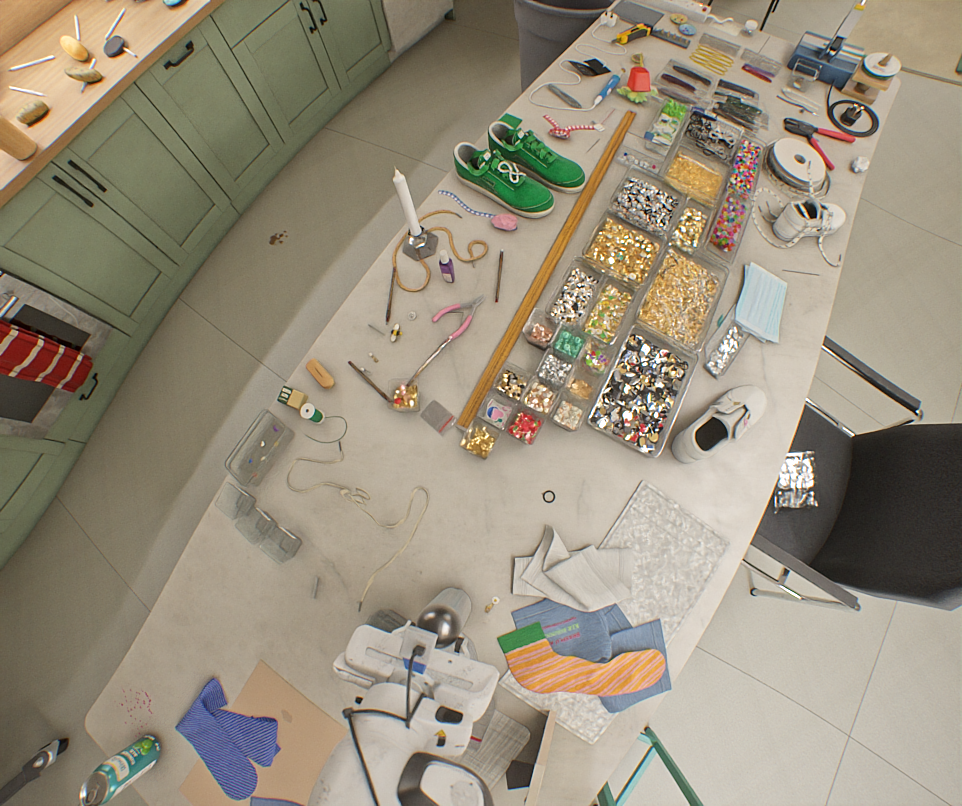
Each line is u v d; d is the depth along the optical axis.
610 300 0.910
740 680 1.322
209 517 0.867
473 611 0.786
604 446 0.848
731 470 0.814
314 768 0.712
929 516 0.771
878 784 1.187
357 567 0.822
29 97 1.161
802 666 1.307
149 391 1.812
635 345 0.877
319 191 2.020
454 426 0.881
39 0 1.247
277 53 1.582
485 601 0.790
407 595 0.802
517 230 0.989
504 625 0.775
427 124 2.088
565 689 0.727
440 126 2.076
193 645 0.793
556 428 0.865
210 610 0.813
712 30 1.180
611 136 1.054
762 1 2.285
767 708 1.281
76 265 1.340
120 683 0.776
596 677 0.717
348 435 0.892
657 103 1.085
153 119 1.308
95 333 1.520
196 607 0.815
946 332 1.594
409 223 0.901
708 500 0.803
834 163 1.000
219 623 0.804
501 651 0.762
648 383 0.858
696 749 1.269
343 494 0.861
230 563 0.838
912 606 1.320
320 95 1.939
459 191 1.031
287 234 1.964
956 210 1.760
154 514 1.654
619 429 0.840
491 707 0.729
